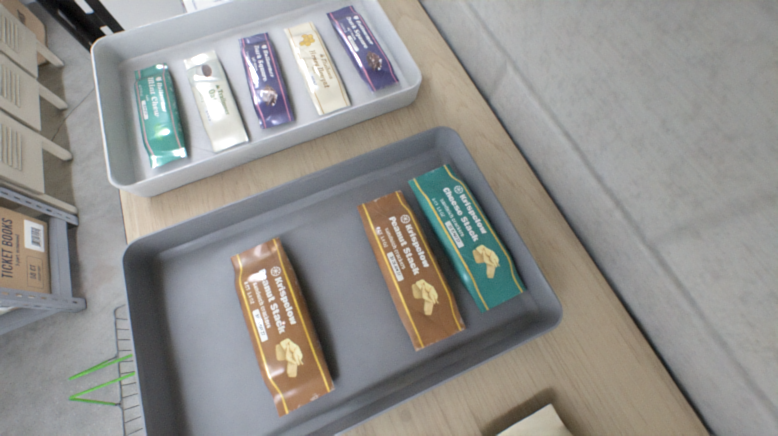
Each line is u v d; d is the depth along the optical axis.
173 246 0.293
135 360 0.236
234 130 0.334
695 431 0.248
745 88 0.158
